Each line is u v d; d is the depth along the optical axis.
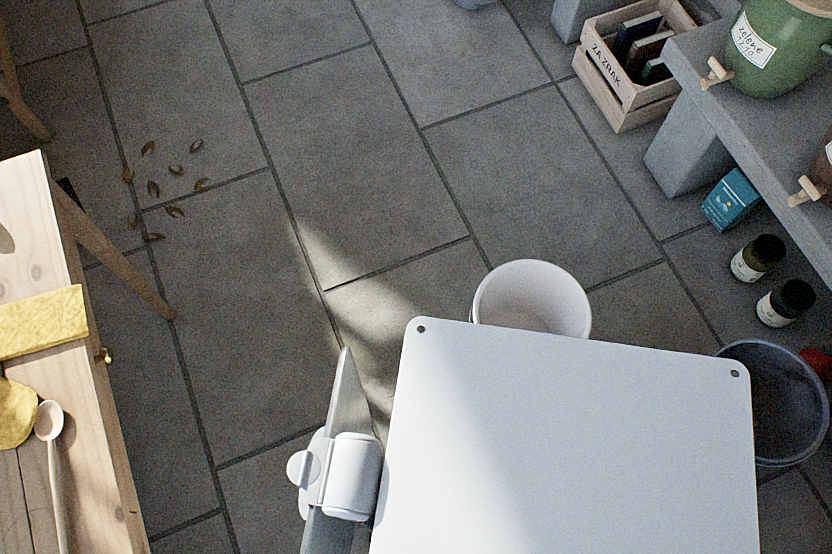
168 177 1.984
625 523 0.772
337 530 1.059
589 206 1.943
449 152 2.020
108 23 2.230
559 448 0.807
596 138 2.040
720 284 1.842
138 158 2.012
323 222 1.922
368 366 1.747
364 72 2.145
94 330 1.126
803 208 1.415
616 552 0.759
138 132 2.050
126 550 0.885
